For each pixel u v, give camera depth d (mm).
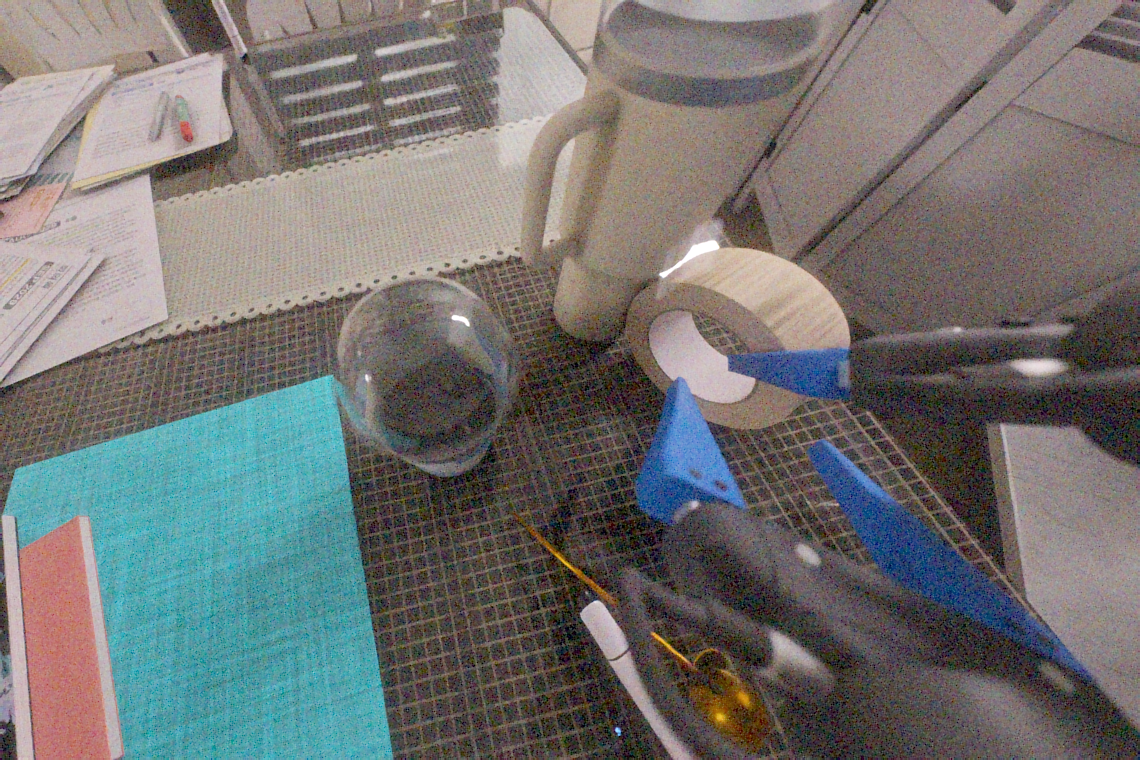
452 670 249
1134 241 607
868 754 74
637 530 278
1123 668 316
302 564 281
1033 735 67
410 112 570
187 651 262
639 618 87
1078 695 91
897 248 850
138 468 330
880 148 812
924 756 69
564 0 1604
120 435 354
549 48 619
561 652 248
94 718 240
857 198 871
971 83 662
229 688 250
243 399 361
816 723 84
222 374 376
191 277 444
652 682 79
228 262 450
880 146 820
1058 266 681
